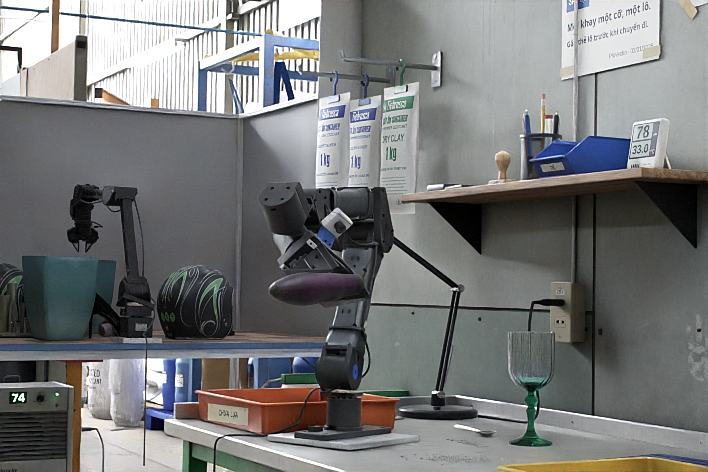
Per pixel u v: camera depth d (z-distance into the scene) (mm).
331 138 3253
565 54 2700
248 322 5793
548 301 2609
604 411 2558
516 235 2843
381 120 3405
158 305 4680
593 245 2605
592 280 2604
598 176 2320
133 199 4547
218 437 2419
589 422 2571
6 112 5436
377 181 3253
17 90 7079
